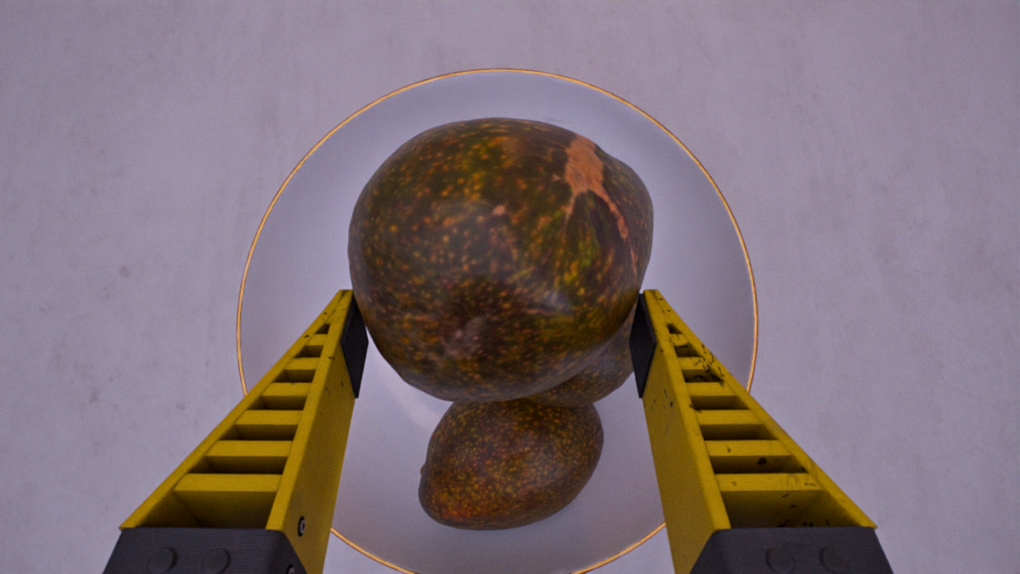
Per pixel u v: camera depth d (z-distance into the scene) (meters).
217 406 0.353
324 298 0.342
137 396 0.357
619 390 0.331
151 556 0.099
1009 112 0.363
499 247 0.120
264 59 0.399
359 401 0.334
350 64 0.394
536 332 0.128
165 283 0.371
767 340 0.344
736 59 0.380
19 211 0.386
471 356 0.129
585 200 0.133
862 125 0.367
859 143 0.364
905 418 0.331
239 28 0.405
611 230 0.137
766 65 0.378
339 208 0.344
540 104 0.333
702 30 0.385
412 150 0.134
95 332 0.367
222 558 0.099
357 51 0.396
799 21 0.383
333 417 0.136
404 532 0.296
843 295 0.346
